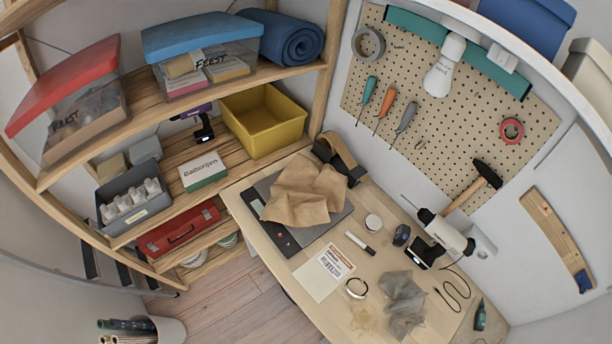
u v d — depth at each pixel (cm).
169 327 84.0
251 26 43.7
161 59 34.7
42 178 26.4
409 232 61.8
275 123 101.2
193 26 44.9
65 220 34.5
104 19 38.7
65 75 24.8
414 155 60.6
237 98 97.4
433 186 60.2
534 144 28.3
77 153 32.5
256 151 81.4
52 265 43.0
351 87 68.6
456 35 23.8
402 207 75.5
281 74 57.7
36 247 37.2
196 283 125.4
